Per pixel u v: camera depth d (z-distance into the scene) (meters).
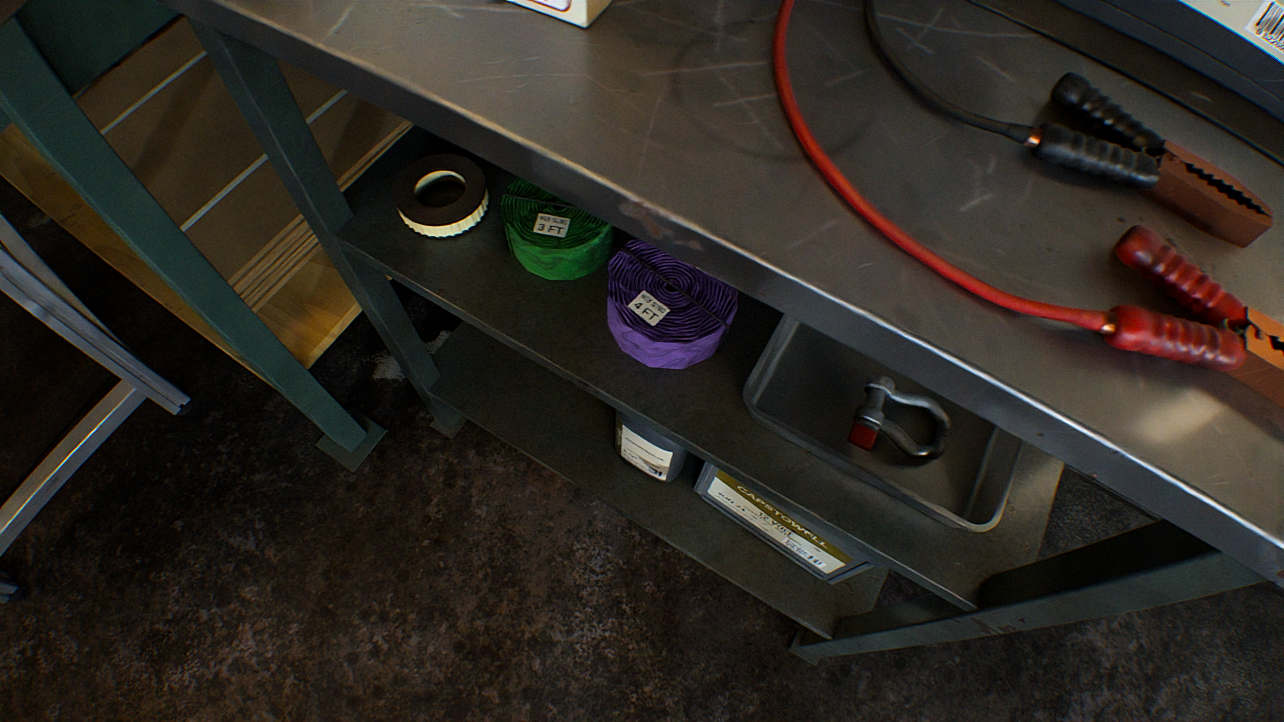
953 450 0.565
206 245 0.926
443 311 1.250
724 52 0.344
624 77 0.332
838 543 0.750
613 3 0.360
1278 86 0.333
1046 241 0.296
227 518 1.054
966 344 0.268
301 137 0.545
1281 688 0.965
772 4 0.366
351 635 0.983
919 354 0.275
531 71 0.332
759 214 0.295
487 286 0.623
